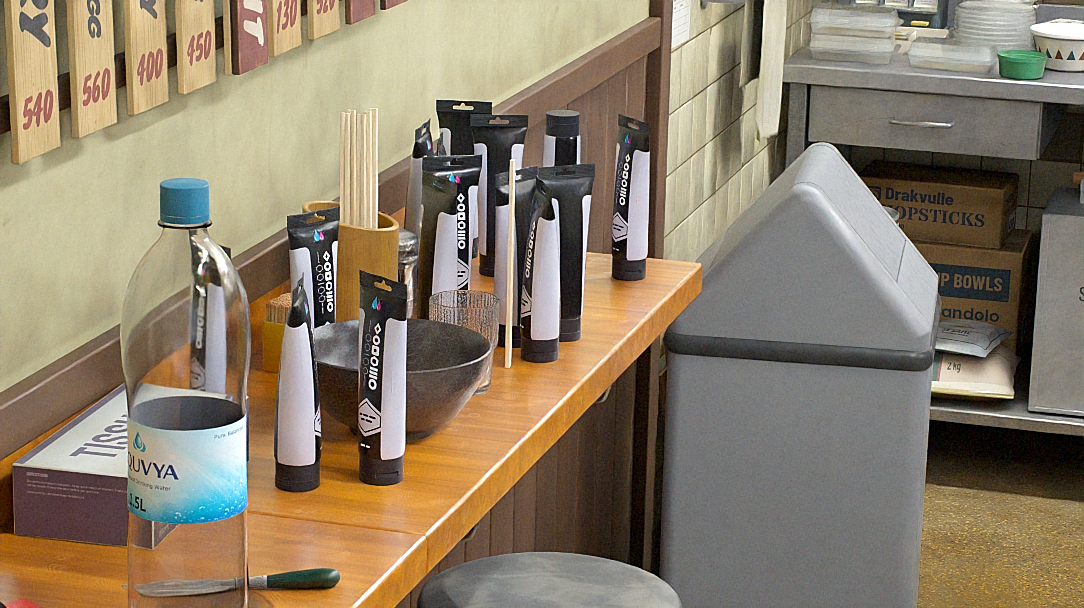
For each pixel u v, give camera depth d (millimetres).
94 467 2120
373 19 2924
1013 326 5343
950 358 5154
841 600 3899
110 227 2338
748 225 3882
